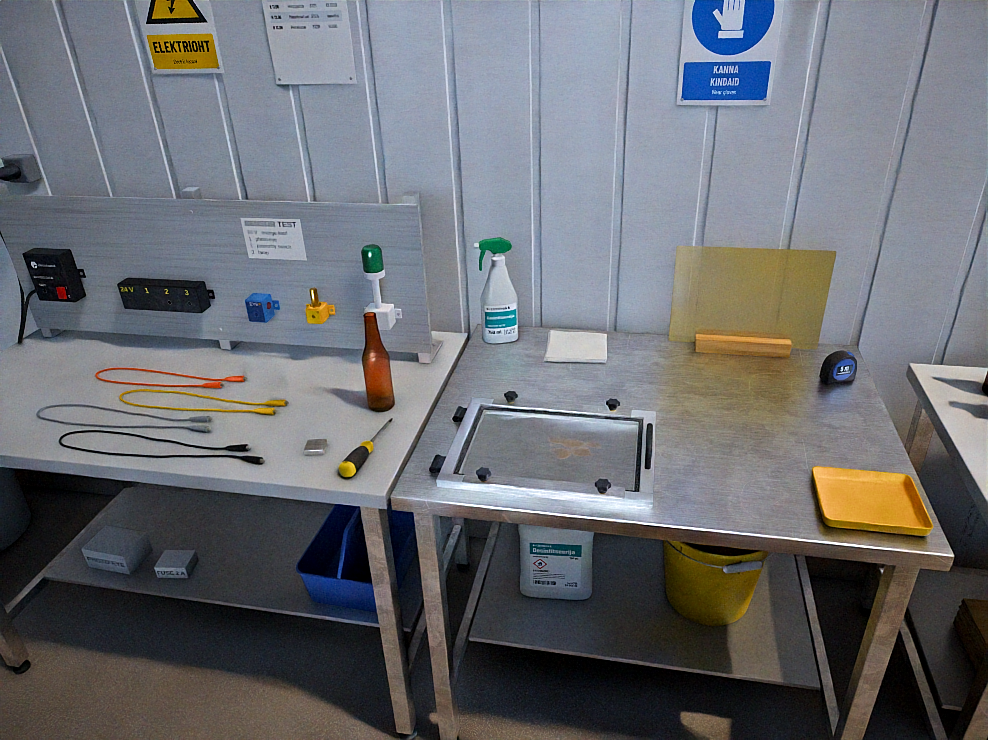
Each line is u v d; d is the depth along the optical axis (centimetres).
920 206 166.2
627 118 169.8
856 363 165.2
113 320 195.5
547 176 180.2
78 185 208.8
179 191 203.6
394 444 152.7
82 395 175.3
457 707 176.4
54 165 207.2
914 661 173.6
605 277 190.0
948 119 156.7
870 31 151.8
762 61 158.2
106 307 193.8
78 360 191.0
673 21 158.2
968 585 191.5
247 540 217.1
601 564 203.1
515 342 190.2
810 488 135.4
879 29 151.3
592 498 133.7
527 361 181.2
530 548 184.9
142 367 186.3
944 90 154.2
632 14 159.2
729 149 168.6
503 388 170.5
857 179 166.2
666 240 182.0
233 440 156.3
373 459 148.5
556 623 186.0
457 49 170.0
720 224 177.3
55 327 200.9
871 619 136.3
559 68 167.5
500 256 180.4
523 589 193.0
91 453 154.2
